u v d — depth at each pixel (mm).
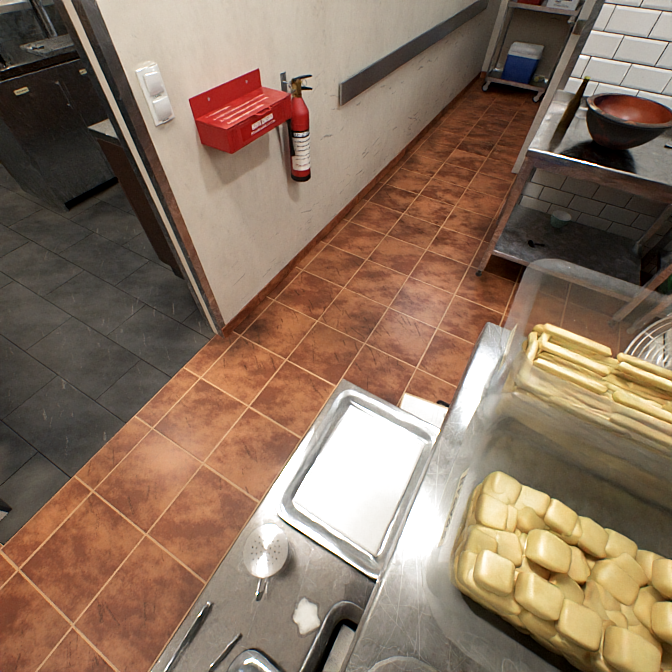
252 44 1362
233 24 1256
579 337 382
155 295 2225
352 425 814
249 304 2106
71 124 2512
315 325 2110
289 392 1834
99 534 1423
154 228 1995
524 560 267
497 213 2873
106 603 1290
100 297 2202
